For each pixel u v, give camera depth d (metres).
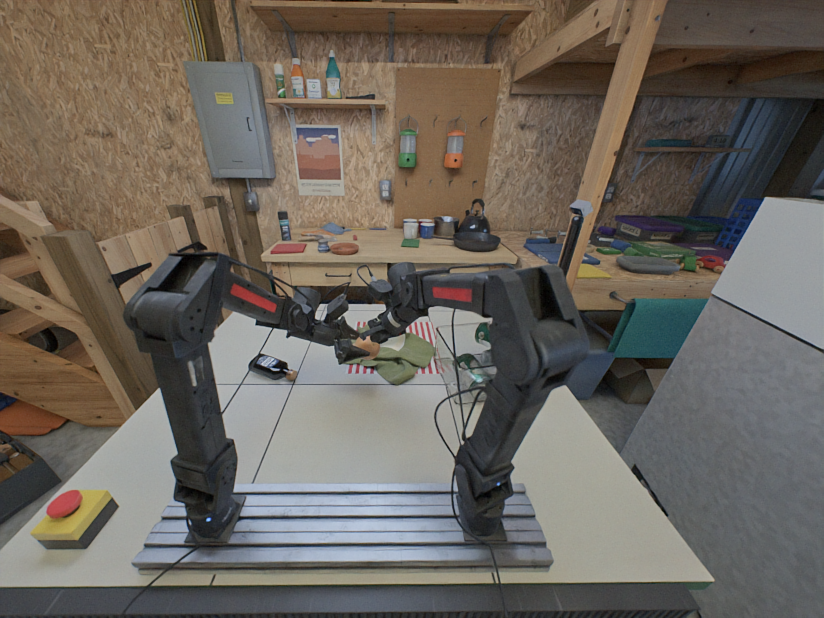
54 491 1.242
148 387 1.318
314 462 0.630
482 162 1.802
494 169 1.843
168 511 0.505
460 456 0.460
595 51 1.386
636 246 1.556
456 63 1.597
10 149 1.776
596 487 0.589
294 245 1.568
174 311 0.342
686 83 1.597
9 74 1.608
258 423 0.719
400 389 0.828
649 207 1.956
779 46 0.890
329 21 1.406
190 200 1.918
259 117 1.623
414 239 1.711
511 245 1.688
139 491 0.572
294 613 0.427
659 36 0.875
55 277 1.101
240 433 0.693
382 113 1.702
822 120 1.768
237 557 0.449
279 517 0.502
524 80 1.587
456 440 0.682
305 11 1.310
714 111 1.707
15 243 1.909
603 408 1.684
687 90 1.612
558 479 0.603
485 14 1.317
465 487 0.443
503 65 1.602
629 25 0.851
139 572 0.455
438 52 1.575
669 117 1.719
